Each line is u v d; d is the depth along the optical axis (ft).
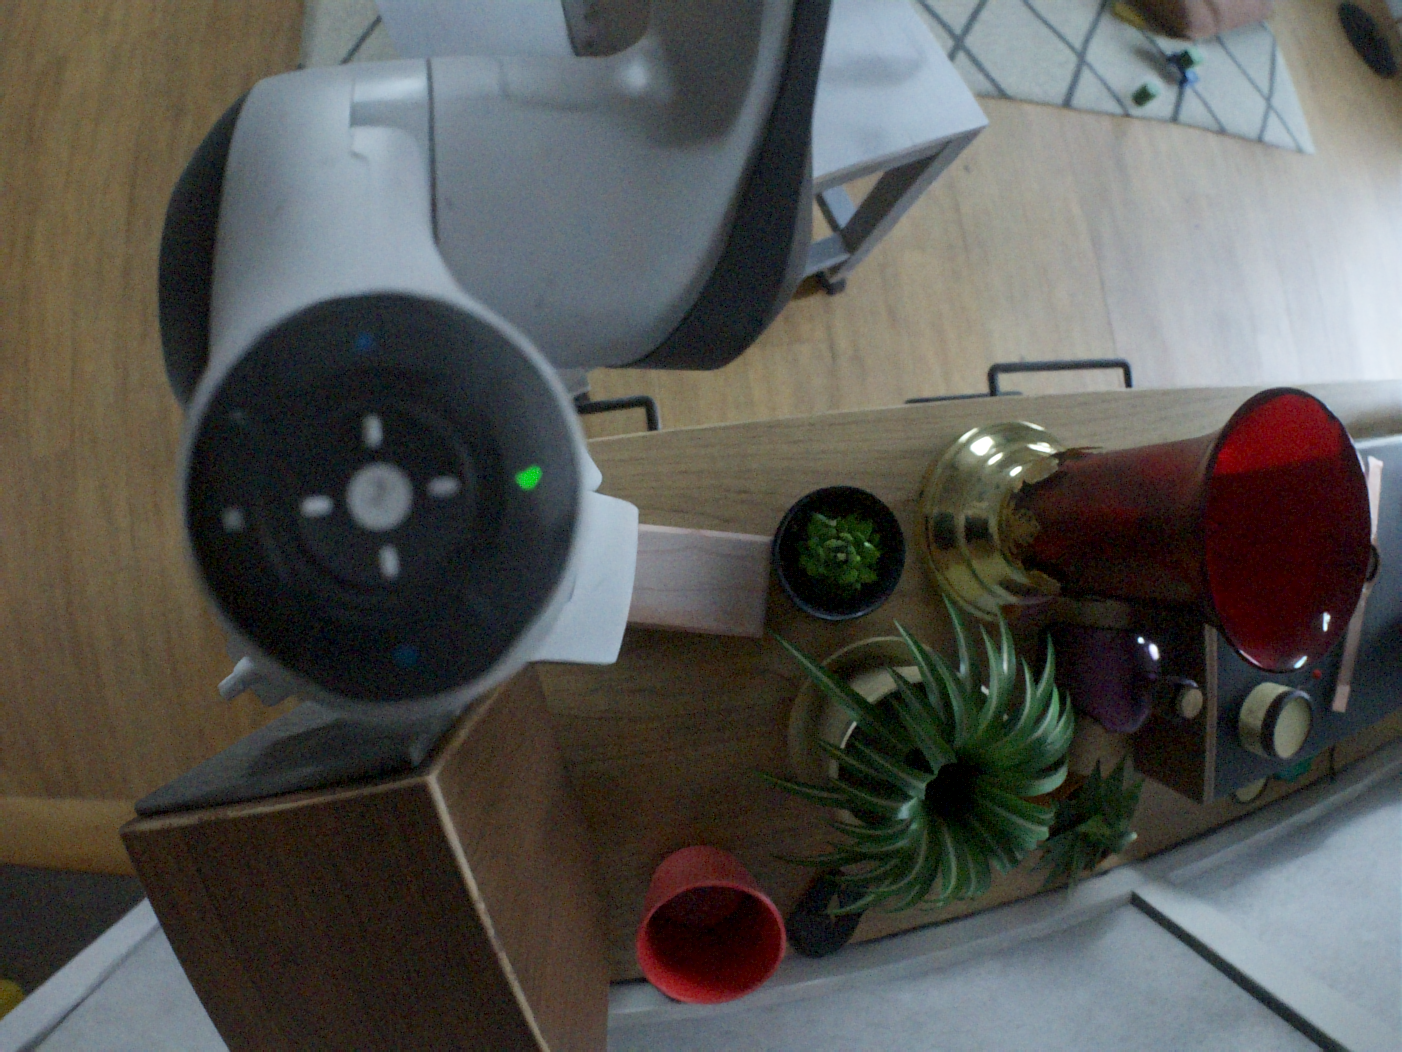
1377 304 4.309
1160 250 4.076
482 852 0.951
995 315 3.981
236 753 1.090
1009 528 1.542
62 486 3.508
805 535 1.635
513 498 0.398
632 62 0.564
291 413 0.348
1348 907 1.417
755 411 3.879
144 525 3.583
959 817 1.405
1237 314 4.151
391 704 0.415
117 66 3.384
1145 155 4.051
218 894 0.838
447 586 0.391
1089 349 4.044
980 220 3.955
